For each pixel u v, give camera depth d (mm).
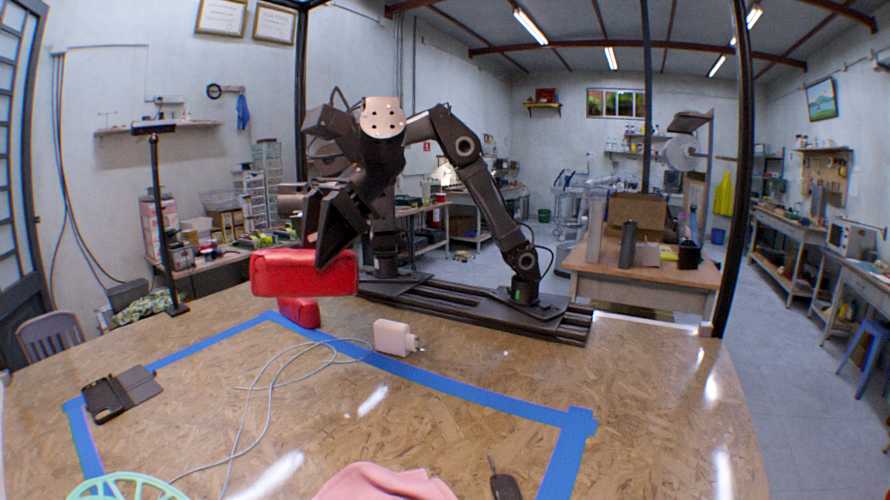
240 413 451
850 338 1600
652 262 1356
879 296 1109
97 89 1199
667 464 358
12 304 664
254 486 326
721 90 4779
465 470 386
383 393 536
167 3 1414
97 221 1377
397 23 3466
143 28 1337
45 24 629
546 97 6383
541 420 472
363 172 476
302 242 486
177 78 1674
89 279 1352
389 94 3588
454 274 3781
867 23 1037
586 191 3380
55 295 1131
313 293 457
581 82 6005
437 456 409
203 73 1831
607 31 3810
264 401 488
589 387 542
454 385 561
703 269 1324
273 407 477
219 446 376
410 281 926
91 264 1361
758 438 1204
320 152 608
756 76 4022
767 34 2534
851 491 607
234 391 500
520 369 605
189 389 482
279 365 591
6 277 649
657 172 5748
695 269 1315
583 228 3616
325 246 452
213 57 1861
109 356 515
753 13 2087
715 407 445
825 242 2110
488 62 5600
